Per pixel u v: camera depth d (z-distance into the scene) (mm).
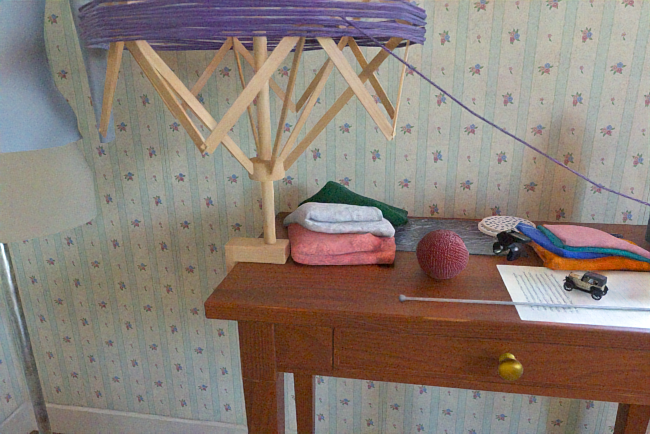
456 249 695
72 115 867
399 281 724
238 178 1100
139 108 1086
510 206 1019
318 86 826
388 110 828
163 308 1246
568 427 1162
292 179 1079
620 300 656
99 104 816
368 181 1052
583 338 594
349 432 1273
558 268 747
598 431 1152
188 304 1230
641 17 874
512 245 795
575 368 653
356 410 1248
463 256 699
